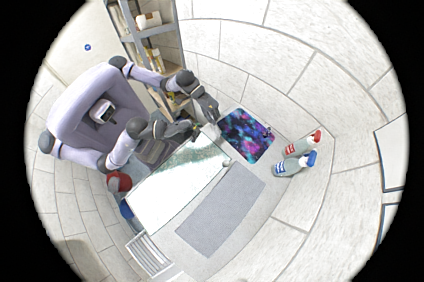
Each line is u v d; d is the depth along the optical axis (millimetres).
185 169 441
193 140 321
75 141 185
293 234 193
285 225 247
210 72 605
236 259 260
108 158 256
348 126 218
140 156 769
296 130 444
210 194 398
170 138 1493
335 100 218
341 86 175
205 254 284
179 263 256
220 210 371
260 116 580
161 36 592
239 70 452
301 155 499
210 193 400
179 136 1514
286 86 343
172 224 335
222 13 252
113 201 882
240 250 296
